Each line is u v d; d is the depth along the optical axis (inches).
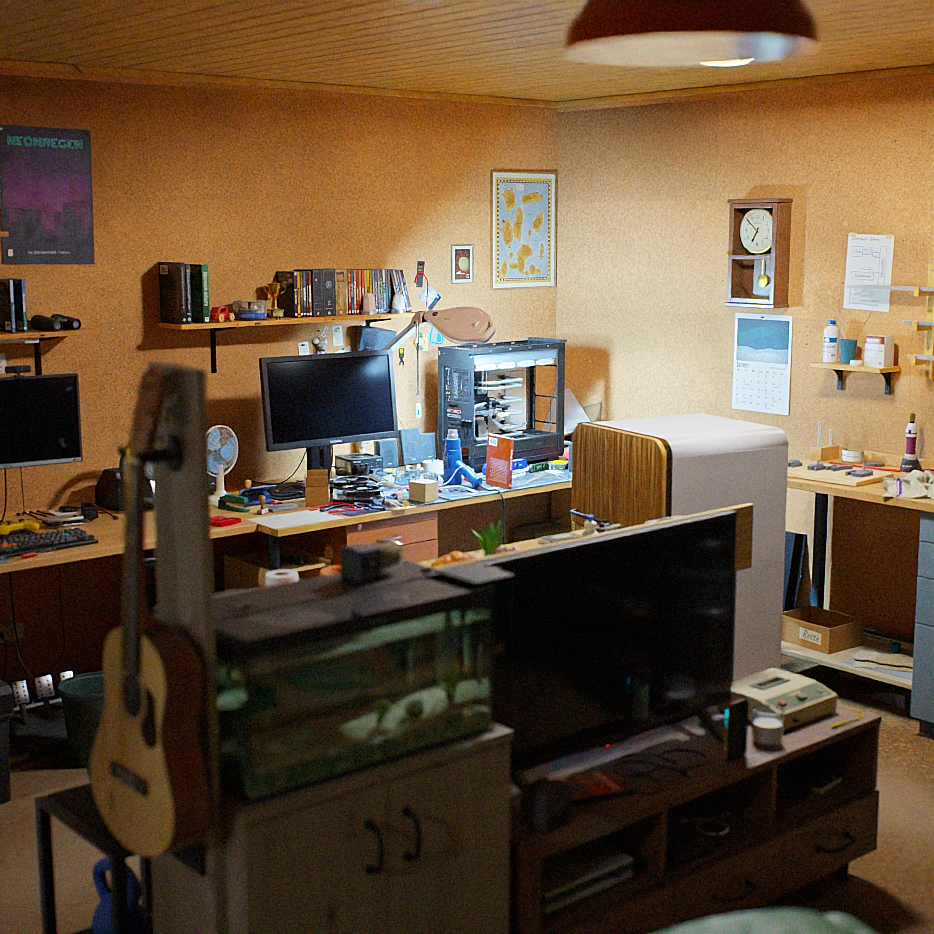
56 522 197.67
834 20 161.98
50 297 206.79
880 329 218.98
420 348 253.22
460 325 225.89
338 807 106.08
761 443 189.83
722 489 187.54
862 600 227.15
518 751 128.25
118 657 101.95
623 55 84.52
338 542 207.78
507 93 250.03
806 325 229.50
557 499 276.96
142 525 98.28
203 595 99.29
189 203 219.55
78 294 209.56
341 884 107.23
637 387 259.78
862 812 149.71
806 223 227.28
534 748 129.57
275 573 144.57
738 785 144.15
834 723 148.58
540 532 266.24
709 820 142.82
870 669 206.82
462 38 176.52
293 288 227.94
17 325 200.73
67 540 185.84
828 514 230.34
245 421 231.27
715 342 244.46
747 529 159.46
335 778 106.64
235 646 100.73
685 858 133.27
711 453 185.74
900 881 153.58
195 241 221.08
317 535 211.90
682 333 249.98
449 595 111.90
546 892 122.98
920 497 193.20
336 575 118.00
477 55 194.07
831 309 225.46
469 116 253.72
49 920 131.94
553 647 129.49
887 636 219.23
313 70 212.38
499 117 258.34
